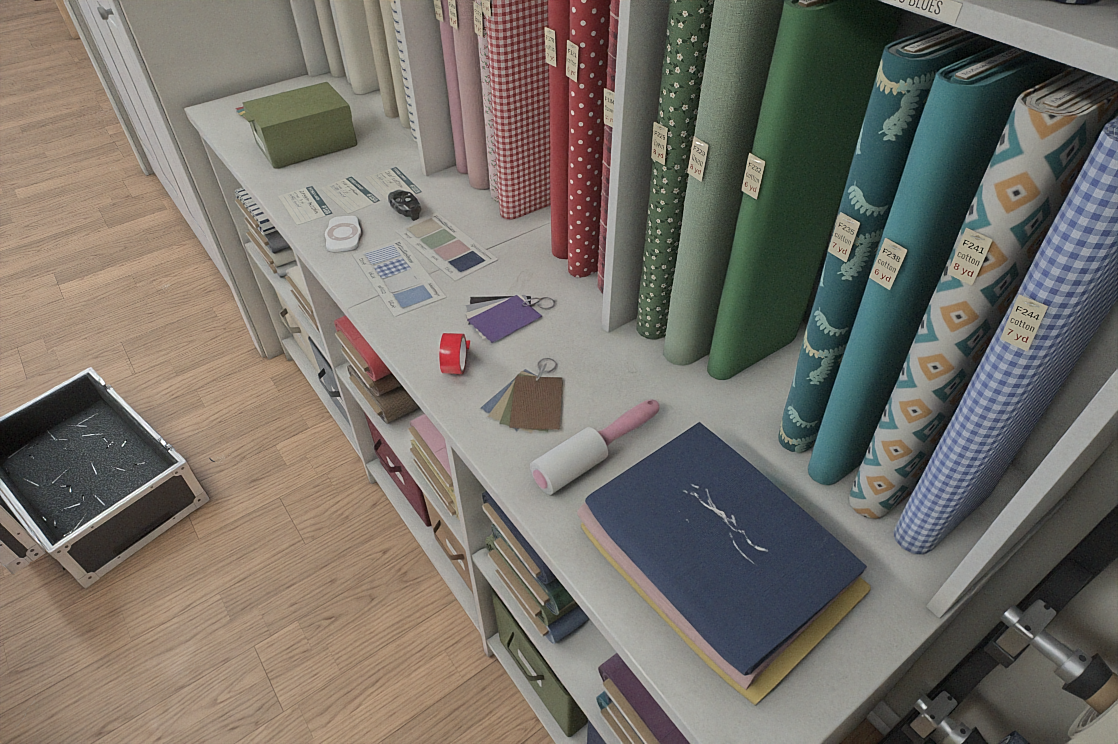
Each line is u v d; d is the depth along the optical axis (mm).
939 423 854
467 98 1390
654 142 965
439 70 1443
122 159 3392
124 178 3273
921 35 702
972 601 1251
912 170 684
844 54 809
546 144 1385
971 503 908
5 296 2690
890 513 968
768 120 832
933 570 909
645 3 852
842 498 985
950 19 562
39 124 3639
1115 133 558
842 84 841
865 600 881
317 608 1824
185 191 2515
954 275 698
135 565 1910
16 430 2061
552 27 1063
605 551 910
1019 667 1228
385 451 1862
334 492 2071
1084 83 613
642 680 833
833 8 751
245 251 2123
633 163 1006
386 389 1557
